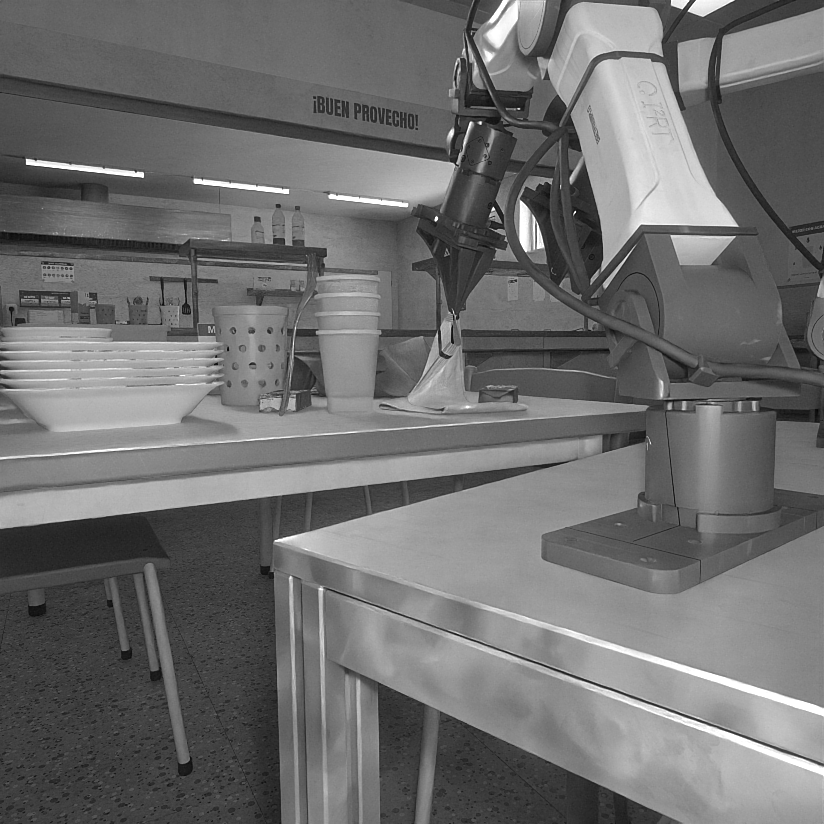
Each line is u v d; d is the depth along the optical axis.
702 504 0.319
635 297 0.339
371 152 7.020
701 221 0.353
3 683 1.418
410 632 0.283
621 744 0.220
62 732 1.229
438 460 0.689
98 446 0.492
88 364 0.572
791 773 0.185
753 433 0.313
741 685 0.191
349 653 0.312
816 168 4.832
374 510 2.955
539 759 1.129
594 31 0.413
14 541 1.181
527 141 4.545
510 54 0.600
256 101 3.625
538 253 7.627
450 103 4.247
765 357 0.341
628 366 0.343
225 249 3.783
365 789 0.351
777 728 0.185
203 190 8.528
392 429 0.590
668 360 0.333
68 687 1.397
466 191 0.729
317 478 0.624
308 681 0.332
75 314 3.527
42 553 1.111
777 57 0.699
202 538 2.534
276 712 1.289
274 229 4.114
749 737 0.195
